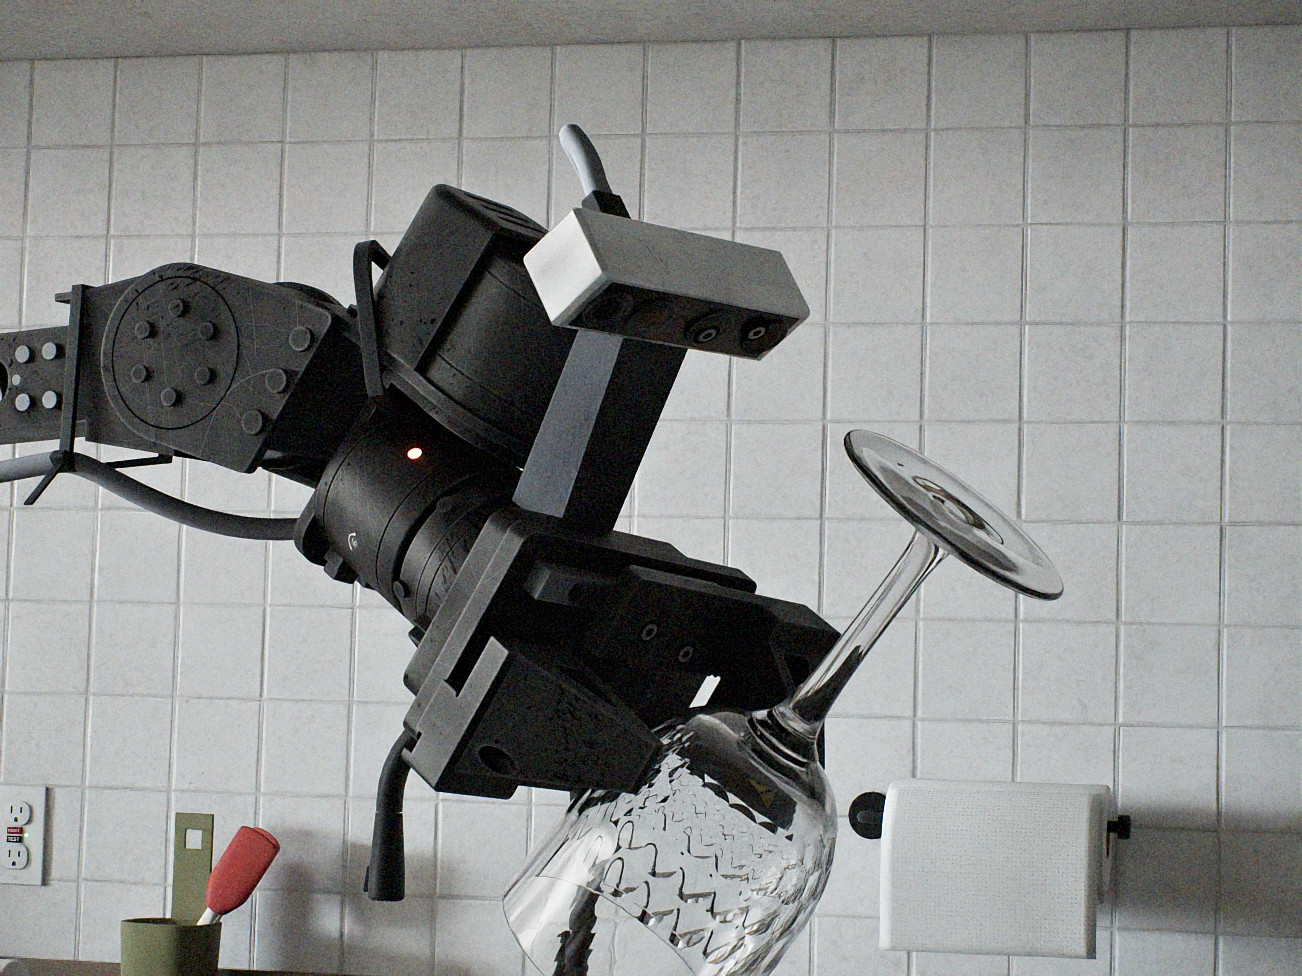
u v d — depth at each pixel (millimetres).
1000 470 3134
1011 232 3153
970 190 3168
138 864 3335
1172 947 3047
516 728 778
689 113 3252
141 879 3333
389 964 3253
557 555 806
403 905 3255
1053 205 3144
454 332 863
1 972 2948
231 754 3319
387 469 870
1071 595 3104
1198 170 3110
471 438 865
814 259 3203
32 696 3385
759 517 3194
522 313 852
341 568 895
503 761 783
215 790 3320
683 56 3260
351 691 3291
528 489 848
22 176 3445
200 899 3263
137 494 927
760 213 3223
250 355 889
